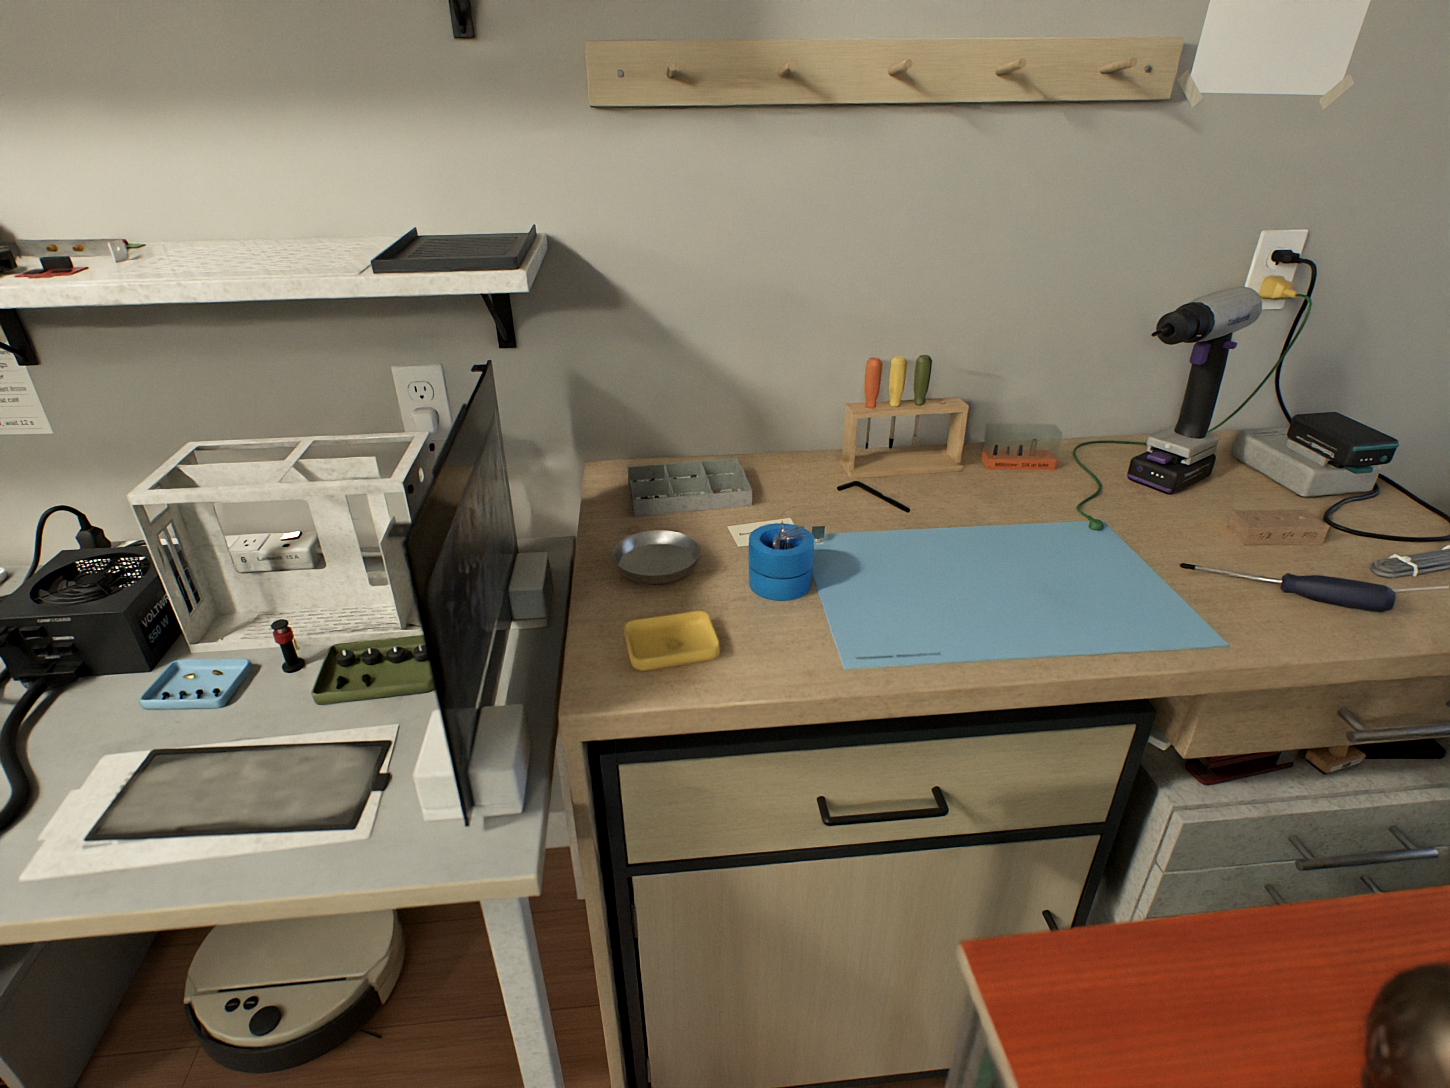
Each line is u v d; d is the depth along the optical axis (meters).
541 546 1.210
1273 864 1.001
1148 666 0.817
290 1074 1.298
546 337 1.161
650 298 1.148
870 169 1.093
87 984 1.324
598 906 0.914
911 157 1.091
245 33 0.952
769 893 0.980
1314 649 0.839
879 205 1.117
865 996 1.108
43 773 0.825
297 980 1.342
